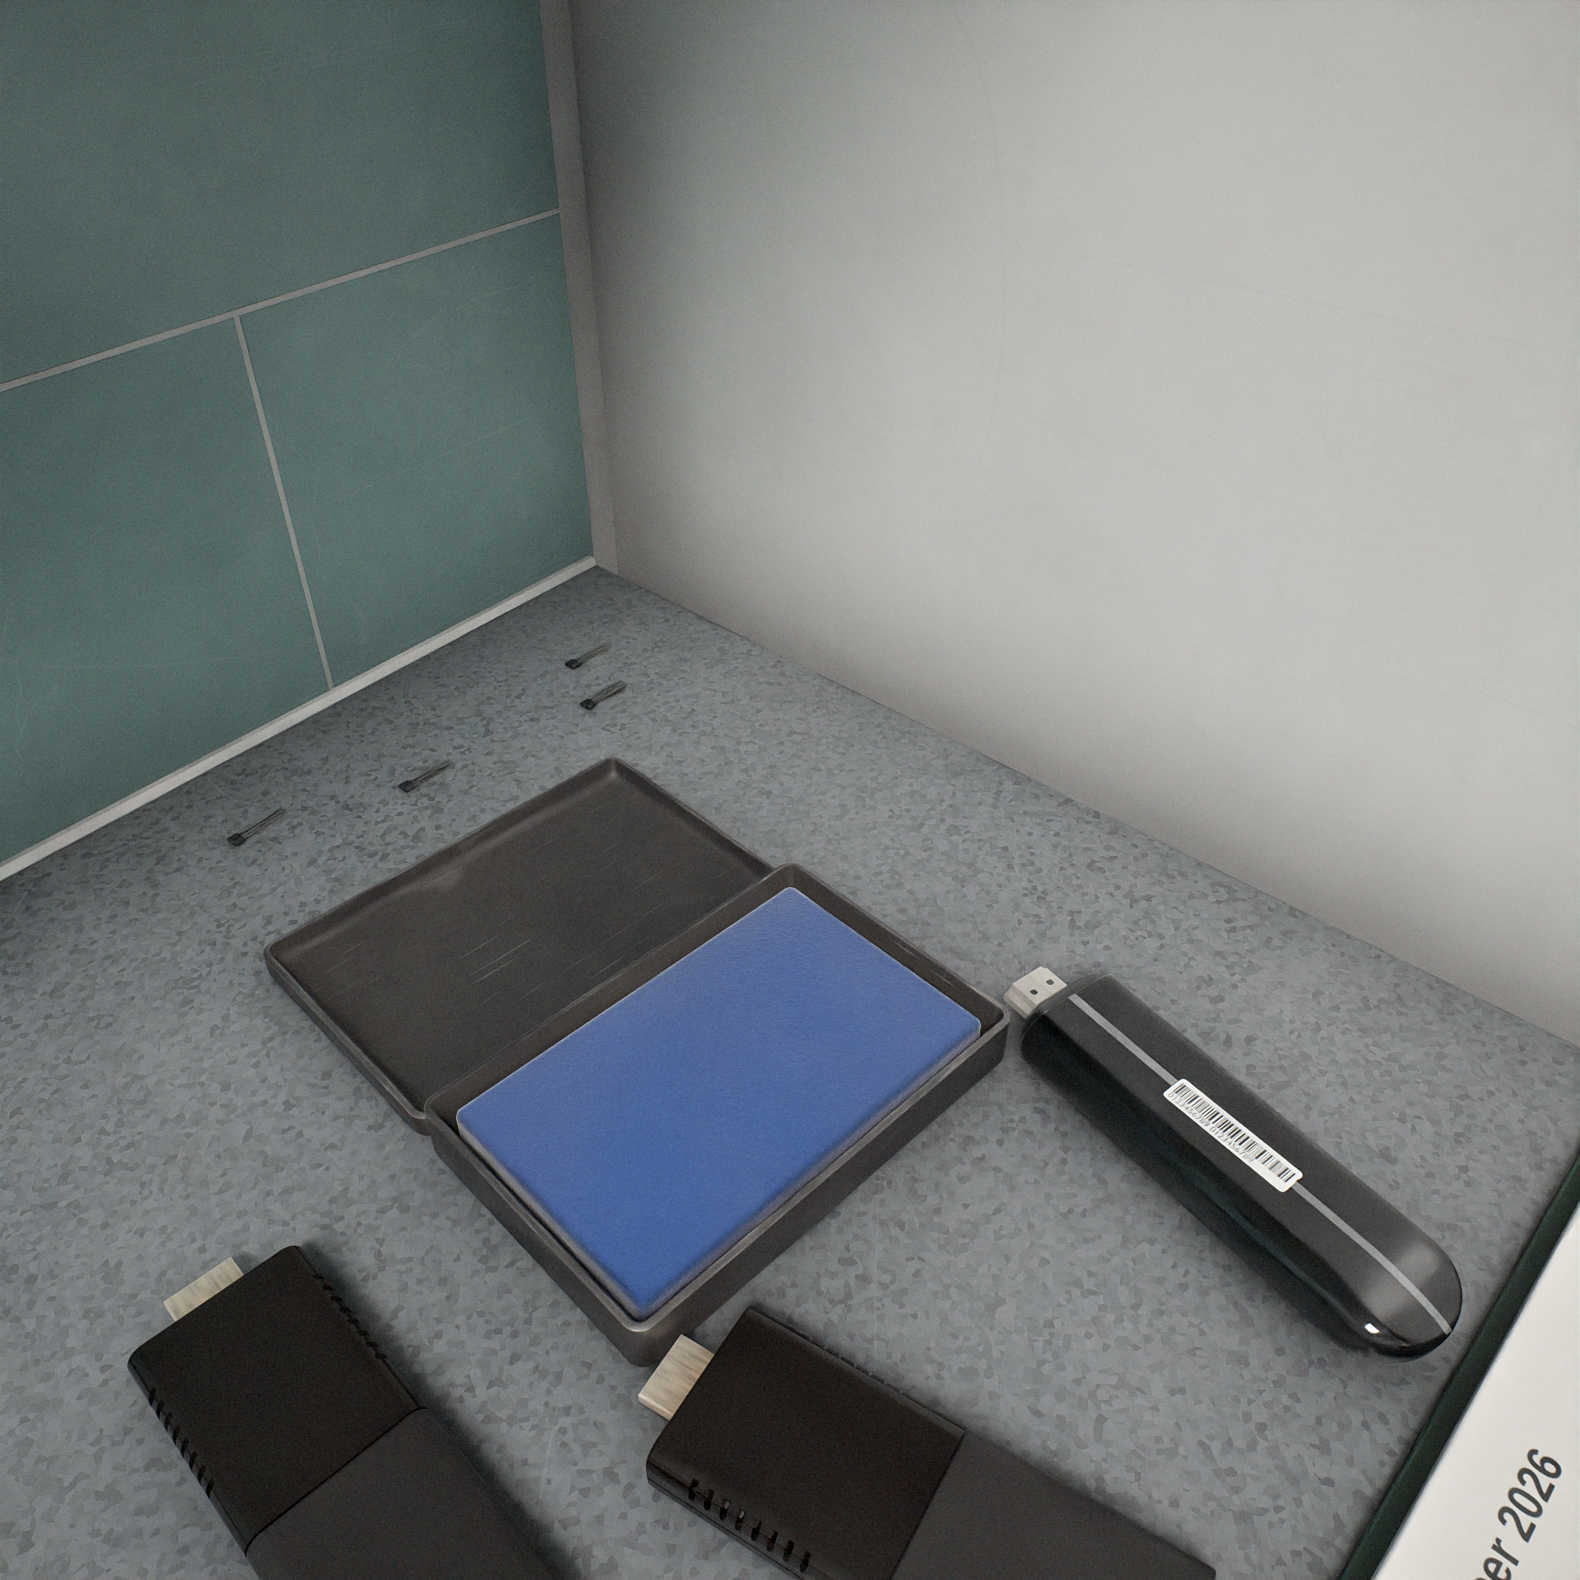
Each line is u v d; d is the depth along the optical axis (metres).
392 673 0.436
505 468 0.440
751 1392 0.245
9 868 0.363
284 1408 0.242
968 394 0.369
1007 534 0.383
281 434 0.373
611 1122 0.288
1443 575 0.308
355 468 0.396
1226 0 0.279
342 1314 0.257
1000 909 0.357
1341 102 0.274
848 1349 0.265
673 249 0.414
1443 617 0.312
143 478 0.349
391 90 0.356
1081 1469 0.248
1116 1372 0.261
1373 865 0.357
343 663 0.423
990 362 0.359
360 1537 0.226
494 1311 0.270
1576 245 0.260
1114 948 0.346
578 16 0.393
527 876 0.361
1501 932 0.342
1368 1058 0.320
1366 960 0.344
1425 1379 0.261
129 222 0.320
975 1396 0.258
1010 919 0.354
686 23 0.370
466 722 0.417
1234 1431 0.253
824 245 0.376
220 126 0.326
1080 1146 0.301
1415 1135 0.303
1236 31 0.281
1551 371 0.273
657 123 0.394
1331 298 0.294
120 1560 0.235
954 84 0.327
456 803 0.388
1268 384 0.313
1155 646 0.369
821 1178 0.275
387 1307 0.271
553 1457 0.249
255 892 0.360
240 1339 0.252
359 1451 0.237
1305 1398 0.258
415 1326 0.268
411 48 0.355
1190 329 0.318
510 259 0.407
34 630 0.344
